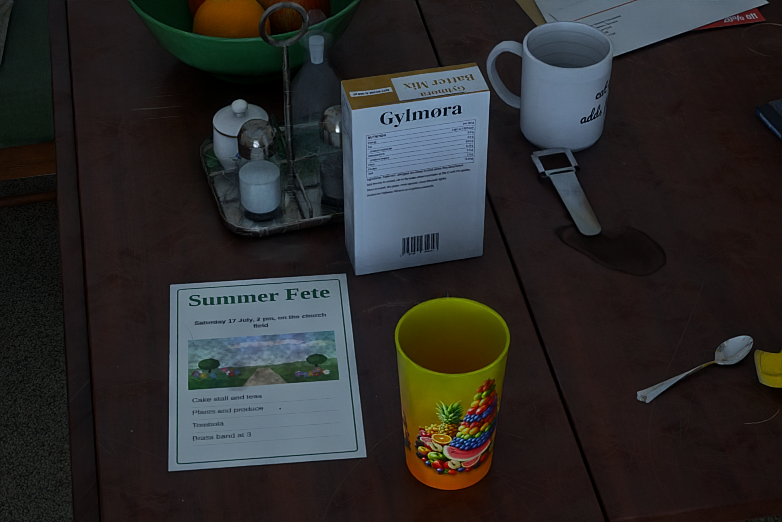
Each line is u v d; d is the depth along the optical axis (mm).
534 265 1413
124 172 1512
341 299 1379
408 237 1388
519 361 1324
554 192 1489
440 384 1140
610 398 1293
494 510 1207
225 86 1615
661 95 1605
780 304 1377
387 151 1325
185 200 1481
